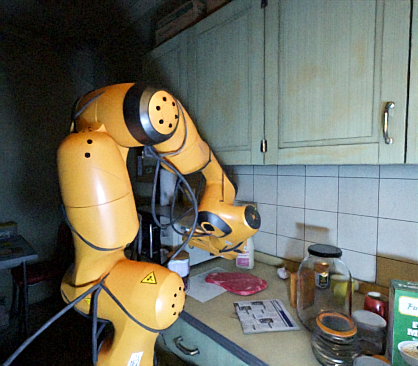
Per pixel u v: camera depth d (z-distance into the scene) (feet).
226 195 2.503
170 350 3.456
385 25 2.328
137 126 1.324
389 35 2.311
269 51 3.199
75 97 9.683
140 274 1.512
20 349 1.218
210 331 2.801
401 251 3.200
